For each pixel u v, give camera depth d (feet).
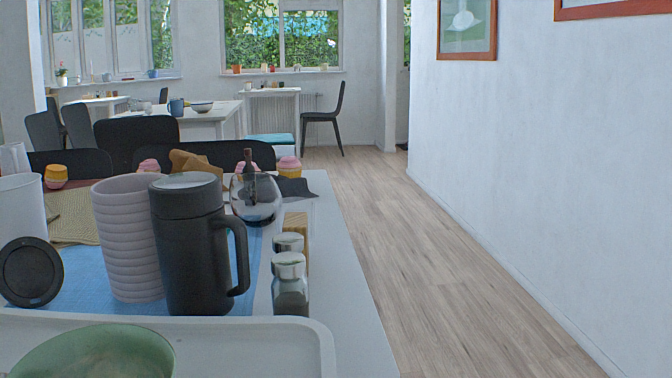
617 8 3.849
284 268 1.359
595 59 4.428
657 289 3.594
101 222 1.517
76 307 1.552
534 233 6.044
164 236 1.379
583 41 4.607
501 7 6.555
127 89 15.904
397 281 6.682
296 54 26.523
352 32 16.258
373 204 10.317
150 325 1.217
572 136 5.024
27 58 8.389
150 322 1.215
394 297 6.219
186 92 16.227
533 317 5.522
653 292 3.648
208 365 1.101
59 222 2.445
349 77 16.764
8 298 1.430
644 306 3.767
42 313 1.211
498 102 6.995
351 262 1.990
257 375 1.069
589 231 4.750
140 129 6.027
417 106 11.668
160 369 0.934
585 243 4.829
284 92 14.285
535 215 6.007
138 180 1.770
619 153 4.168
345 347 1.379
